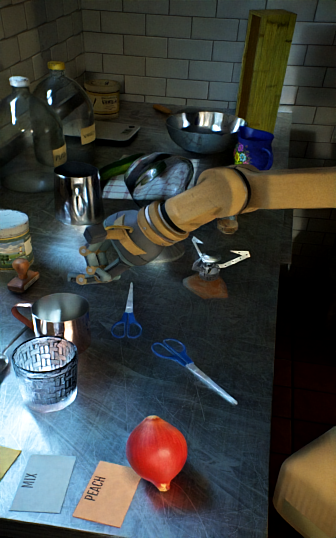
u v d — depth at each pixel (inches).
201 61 81.60
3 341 36.01
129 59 83.08
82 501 26.39
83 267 44.08
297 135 86.11
